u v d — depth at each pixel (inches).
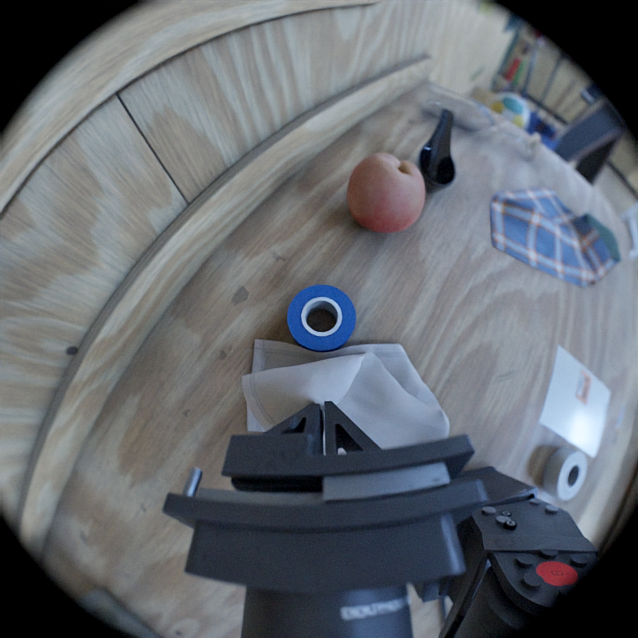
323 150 11.15
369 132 11.61
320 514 2.20
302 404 5.07
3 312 3.34
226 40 4.01
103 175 4.36
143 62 2.82
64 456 6.53
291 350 8.21
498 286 9.08
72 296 5.43
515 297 8.94
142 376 8.39
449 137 8.95
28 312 4.13
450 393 8.06
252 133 7.78
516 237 9.67
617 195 55.72
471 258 9.42
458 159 11.12
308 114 8.82
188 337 8.76
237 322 8.87
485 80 43.09
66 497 6.76
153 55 2.85
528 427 7.53
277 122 8.31
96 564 5.84
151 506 7.03
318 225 9.86
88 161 3.75
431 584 4.16
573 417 7.41
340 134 11.32
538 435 7.40
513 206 9.53
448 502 2.05
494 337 8.53
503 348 8.40
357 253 9.49
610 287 9.06
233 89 5.65
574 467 6.26
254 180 8.81
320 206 10.12
